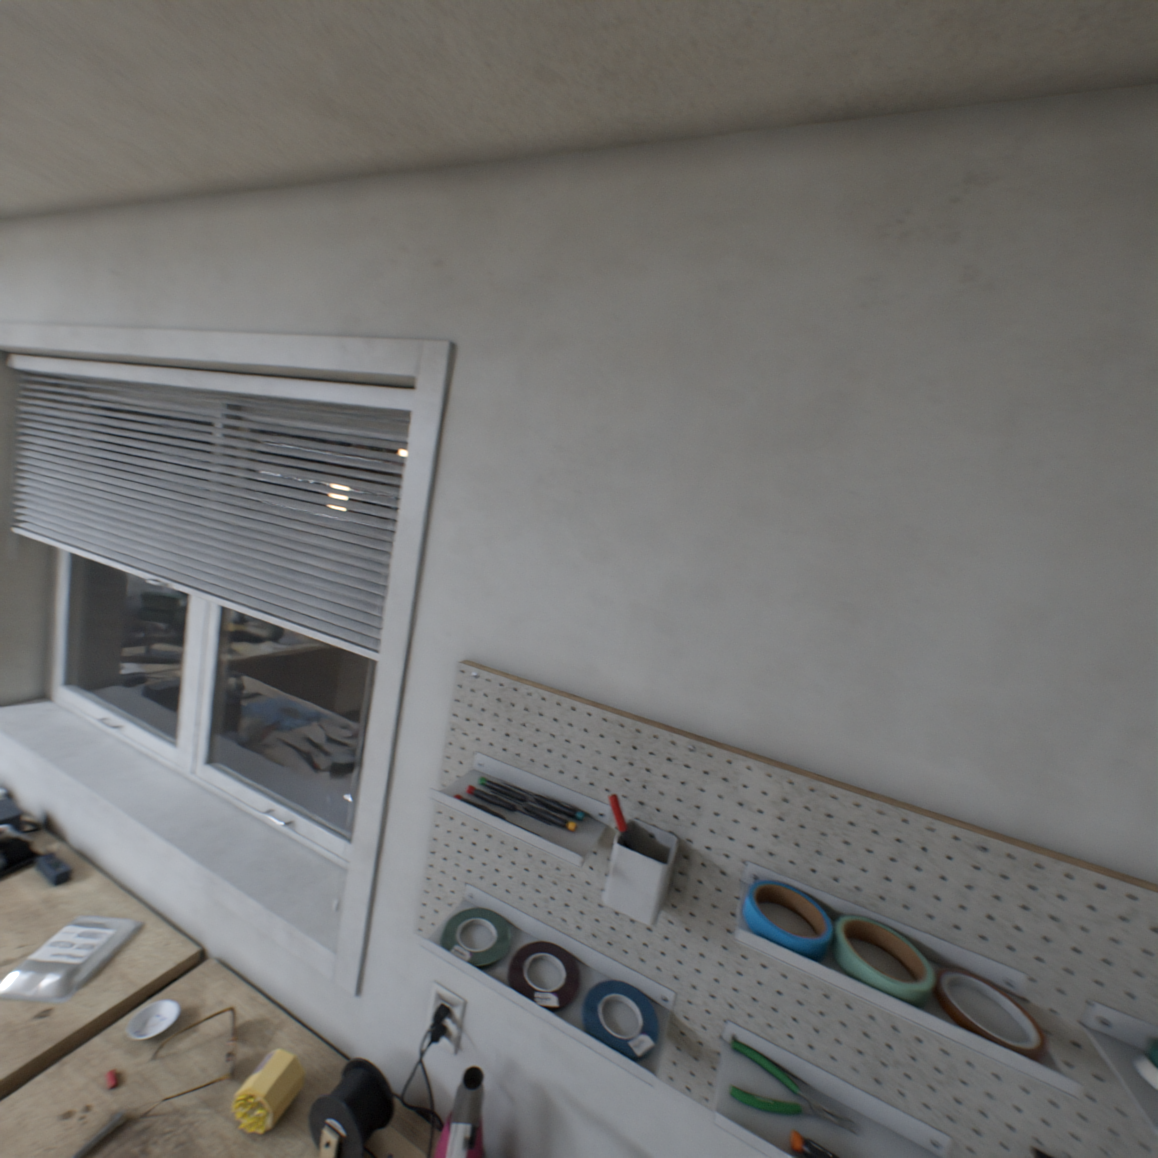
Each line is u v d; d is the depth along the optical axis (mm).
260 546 1102
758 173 608
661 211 655
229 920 1095
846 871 591
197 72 683
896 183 555
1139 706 500
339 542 1025
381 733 882
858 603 591
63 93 777
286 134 773
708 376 643
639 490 687
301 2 555
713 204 629
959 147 531
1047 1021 524
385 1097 828
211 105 741
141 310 1097
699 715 672
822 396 594
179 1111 836
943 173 538
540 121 654
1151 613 493
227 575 1151
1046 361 514
